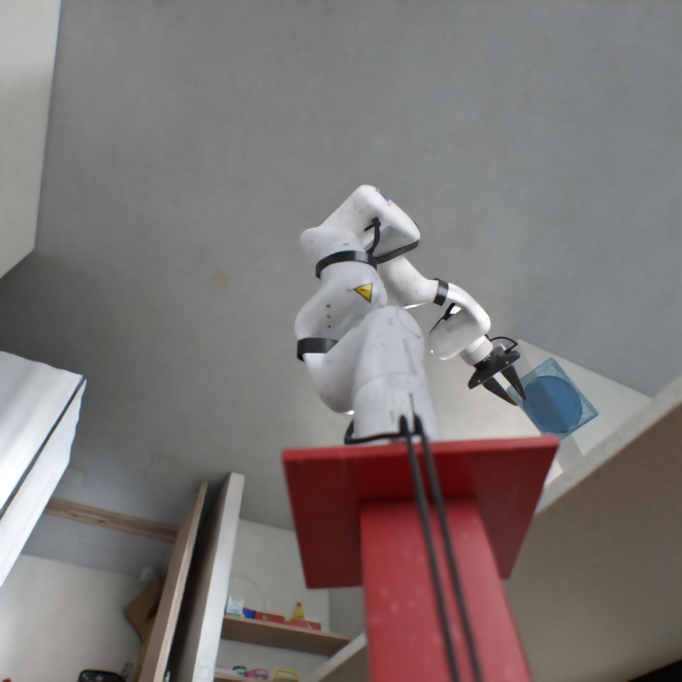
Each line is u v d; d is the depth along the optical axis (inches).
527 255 88.07
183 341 98.52
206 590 102.49
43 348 98.78
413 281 36.82
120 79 68.67
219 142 74.47
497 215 83.08
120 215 81.41
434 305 94.49
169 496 131.77
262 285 90.74
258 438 117.59
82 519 133.79
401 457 14.12
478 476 14.79
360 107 71.85
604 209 82.79
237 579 124.85
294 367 103.60
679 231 85.71
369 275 26.74
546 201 81.68
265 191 79.52
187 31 65.28
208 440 117.65
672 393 20.10
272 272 89.06
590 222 84.25
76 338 97.38
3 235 71.48
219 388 106.92
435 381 107.16
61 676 128.07
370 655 11.77
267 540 137.56
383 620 12.39
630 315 97.12
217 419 113.09
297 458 14.09
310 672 115.67
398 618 12.41
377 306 26.59
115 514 135.70
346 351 24.53
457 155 76.58
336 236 28.72
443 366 104.45
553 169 78.28
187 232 83.68
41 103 67.86
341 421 114.49
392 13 64.58
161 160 75.93
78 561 149.06
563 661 37.99
